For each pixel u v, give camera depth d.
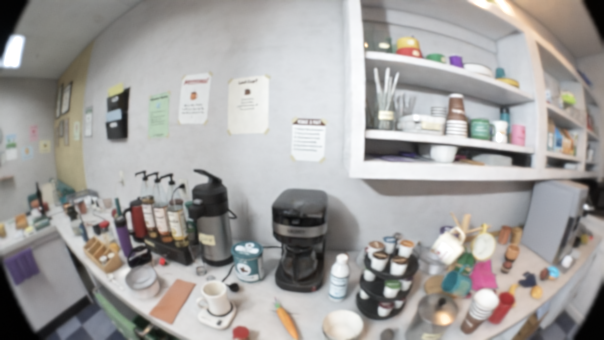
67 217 0.688
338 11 0.804
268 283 0.690
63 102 1.225
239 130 0.942
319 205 0.637
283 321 0.479
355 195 0.917
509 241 0.718
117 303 0.602
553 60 0.411
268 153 0.940
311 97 0.882
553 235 0.386
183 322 0.408
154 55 0.951
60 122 1.297
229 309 0.495
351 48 0.548
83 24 0.695
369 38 0.802
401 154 0.776
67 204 0.735
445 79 0.626
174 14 0.898
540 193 0.555
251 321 0.484
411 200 0.887
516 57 0.526
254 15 0.853
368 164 0.591
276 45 0.866
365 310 0.514
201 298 0.452
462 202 0.851
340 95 0.866
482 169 0.538
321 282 0.671
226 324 0.437
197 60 0.921
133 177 1.093
